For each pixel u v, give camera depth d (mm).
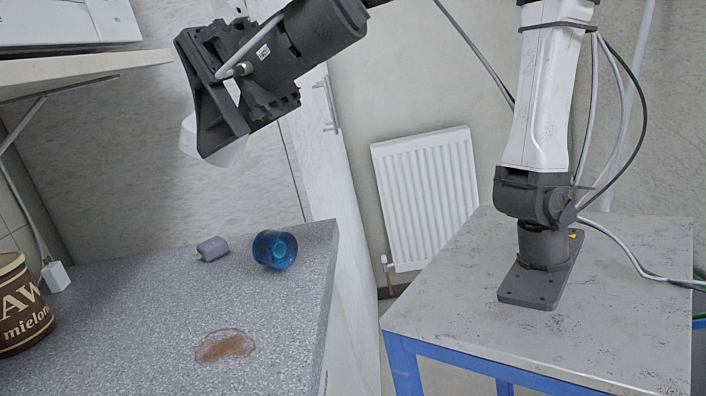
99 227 930
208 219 912
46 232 911
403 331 545
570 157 1829
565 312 502
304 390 429
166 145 857
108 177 887
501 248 662
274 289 627
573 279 555
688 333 435
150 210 910
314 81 1289
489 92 1747
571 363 432
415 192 1814
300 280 635
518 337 481
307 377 446
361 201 1945
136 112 835
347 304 1125
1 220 806
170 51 715
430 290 601
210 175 876
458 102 1767
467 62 1709
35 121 851
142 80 812
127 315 651
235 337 537
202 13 765
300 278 641
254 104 388
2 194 818
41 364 577
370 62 1726
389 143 1776
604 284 533
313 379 461
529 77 508
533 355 452
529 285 547
